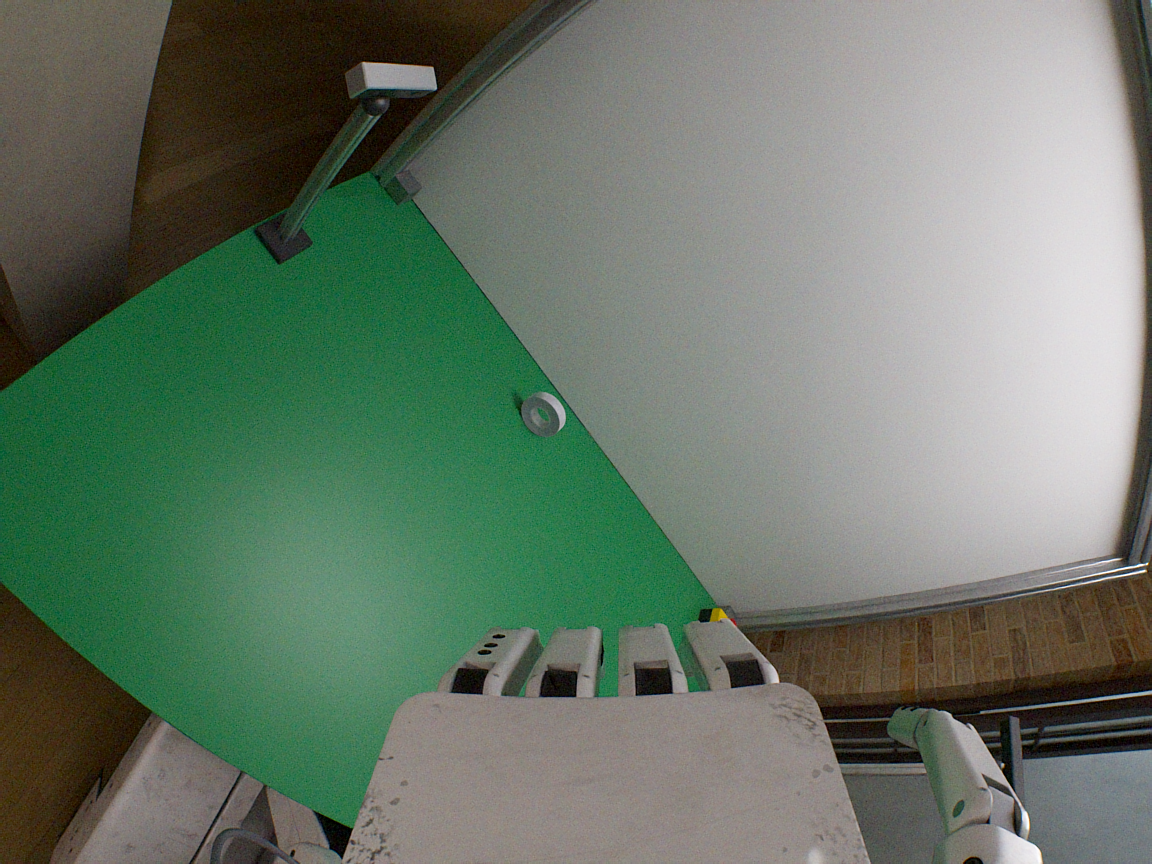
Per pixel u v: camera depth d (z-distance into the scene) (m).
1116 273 0.373
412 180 0.687
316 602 0.485
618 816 0.060
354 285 0.616
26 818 0.447
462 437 0.707
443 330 0.723
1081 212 0.359
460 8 2.183
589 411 0.898
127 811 0.418
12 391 0.274
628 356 0.786
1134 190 0.310
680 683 0.093
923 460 0.681
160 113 0.928
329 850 0.382
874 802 3.626
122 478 0.351
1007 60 0.307
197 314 0.440
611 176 0.598
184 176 0.989
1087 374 0.464
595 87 0.519
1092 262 0.383
